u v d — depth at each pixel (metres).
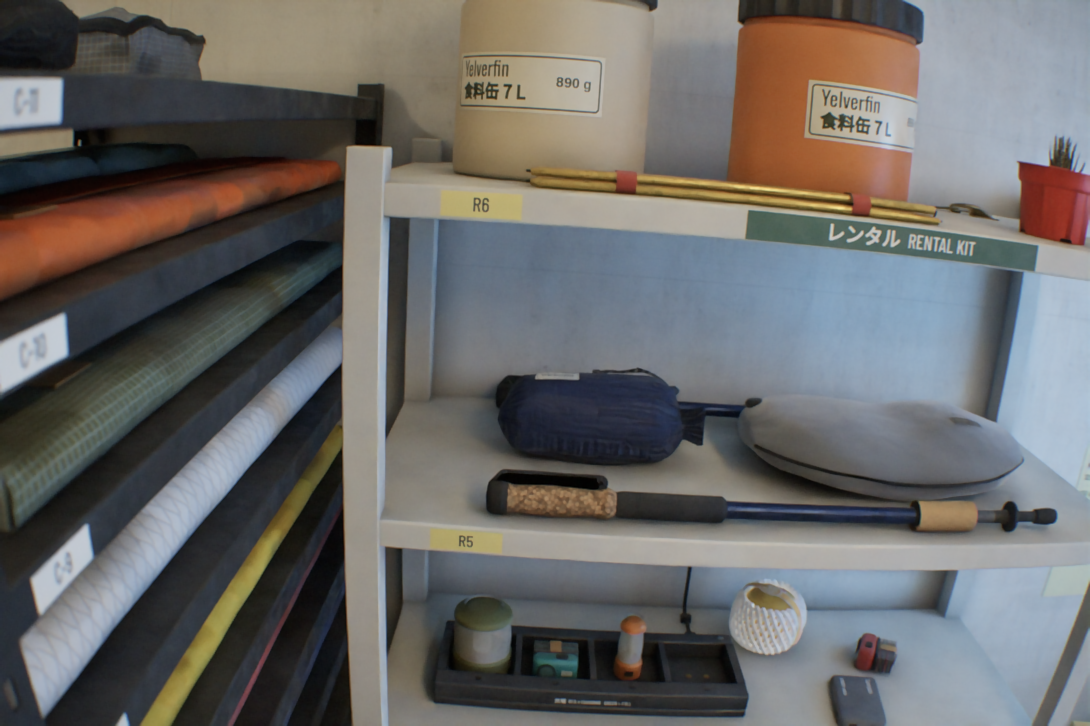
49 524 0.381
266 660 0.833
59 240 0.400
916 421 0.958
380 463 0.805
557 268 1.154
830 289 1.149
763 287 1.152
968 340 1.162
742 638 1.149
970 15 1.032
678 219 0.726
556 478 0.833
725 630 1.215
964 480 0.868
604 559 0.817
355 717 0.880
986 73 1.054
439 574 1.288
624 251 1.145
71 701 0.423
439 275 1.161
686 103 1.088
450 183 0.749
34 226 0.392
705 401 1.199
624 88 0.814
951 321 1.155
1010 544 0.807
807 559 0.812
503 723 0.991
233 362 0.667
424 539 0.817
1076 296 1.136
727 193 0.748
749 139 0.854
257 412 0.781
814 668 1.119
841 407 0.986
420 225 1.096
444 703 1.018
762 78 0.825
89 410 0.446
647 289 1.158
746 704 1.008
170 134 1.115
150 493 0.476
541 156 0.808
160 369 0.540
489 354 1.190
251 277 0.819
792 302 1.156
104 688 0.442
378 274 0.745
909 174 0.843
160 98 0.445
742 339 1.173
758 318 1.164
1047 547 0.805
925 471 0.875
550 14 0.770
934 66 1.057
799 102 0.800
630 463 0.991
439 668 1.036
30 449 0.386
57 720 0.404
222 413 0.596
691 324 1.170
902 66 0.783
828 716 1.012
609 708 1.013
